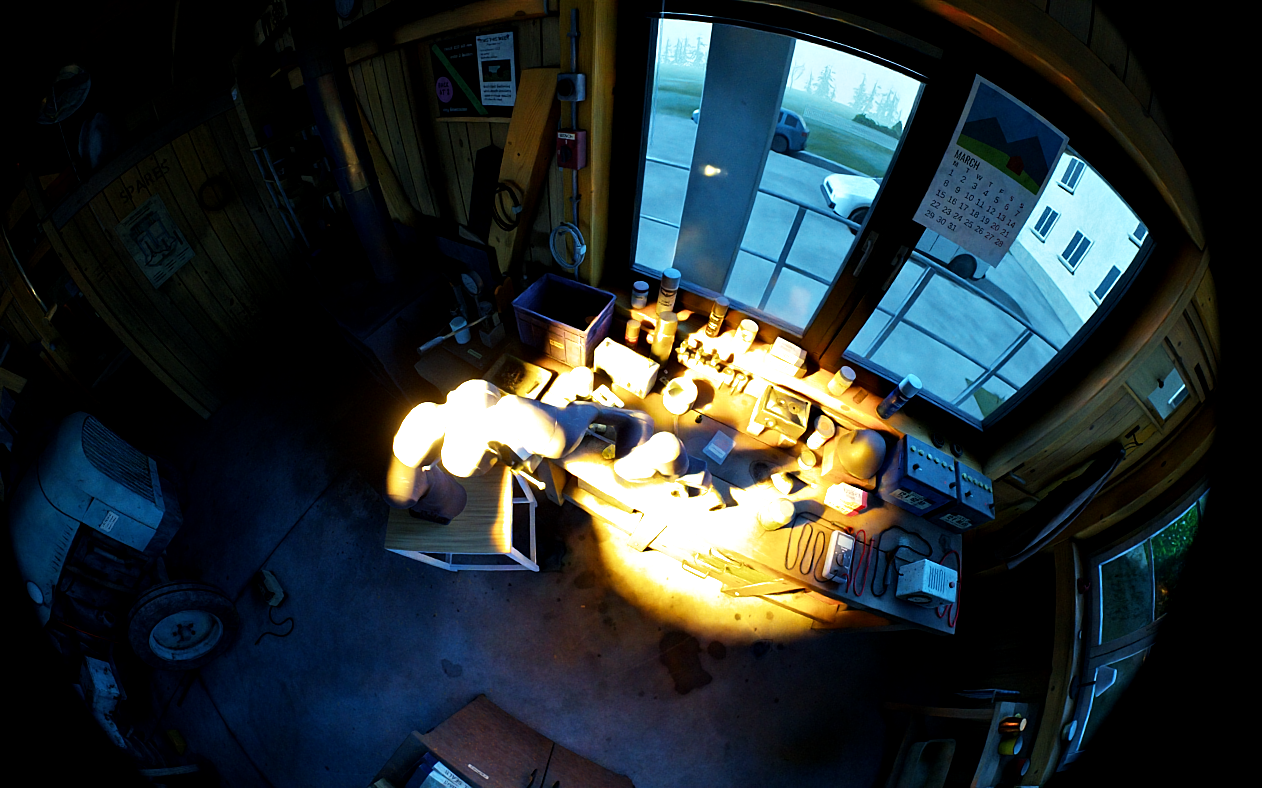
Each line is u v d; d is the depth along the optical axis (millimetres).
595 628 1348
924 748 549
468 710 854
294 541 1428
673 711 1074
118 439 713
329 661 1046
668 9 576
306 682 930
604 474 1018
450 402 677
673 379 1171
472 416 633
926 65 371
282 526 1468
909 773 462
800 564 818
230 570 1192
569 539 1639
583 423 708
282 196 1722
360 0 849
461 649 1228
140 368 1700
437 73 1045
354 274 1531
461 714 798
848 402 1044
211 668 740
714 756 903
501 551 970
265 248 1960
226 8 732
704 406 1191
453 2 634
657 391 1229
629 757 925
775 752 874
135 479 714
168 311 1337
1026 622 625
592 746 962
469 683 1122
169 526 862
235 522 1399
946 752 455
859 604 724
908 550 800
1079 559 473
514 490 1801
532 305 1320
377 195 1199
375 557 1468
